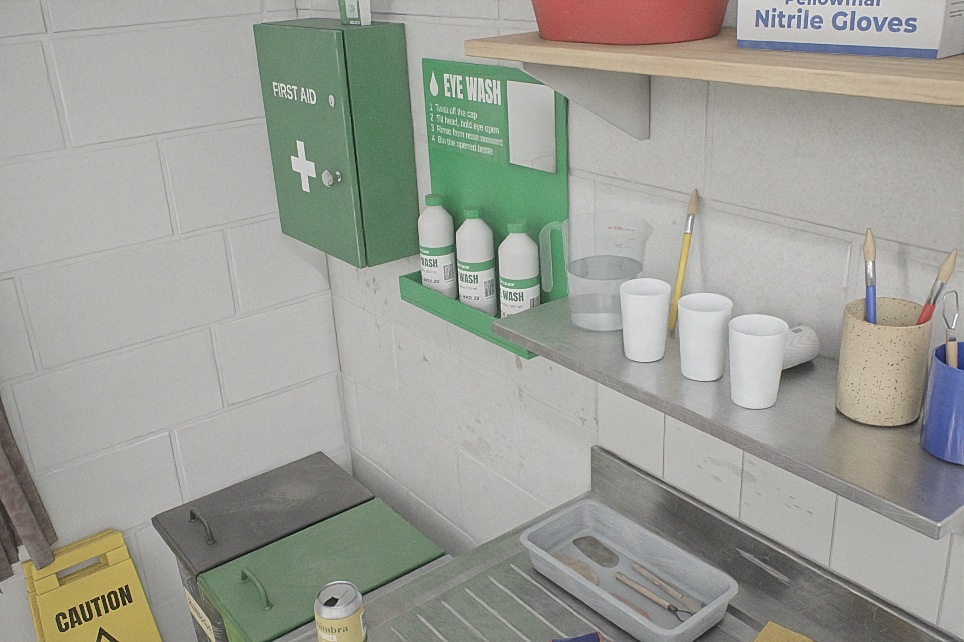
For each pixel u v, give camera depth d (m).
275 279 2.245
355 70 1.724
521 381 1.775
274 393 2.335
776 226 1.205
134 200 1.990
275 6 2.059
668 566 1.416
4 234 1.853
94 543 2.110
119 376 2.076
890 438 0.997
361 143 1.774
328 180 1.790
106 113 1.906
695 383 1.141
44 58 1.810
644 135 1.330
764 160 1.191
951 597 1.133
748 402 1.071
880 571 1.208
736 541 1.394
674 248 1.359
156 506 2.219
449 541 2.199
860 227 1.107
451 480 2.108
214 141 2.060
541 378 1.719
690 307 1.163
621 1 1.019
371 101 1.762
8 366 1.926
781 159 1.170
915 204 1.044
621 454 1.574
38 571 2.045
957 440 0.929
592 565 1.458
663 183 1.341
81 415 2.048
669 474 1.489
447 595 1.418
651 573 1.417
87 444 2.074
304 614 1.812
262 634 1.765
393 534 2.042
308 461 2.351
